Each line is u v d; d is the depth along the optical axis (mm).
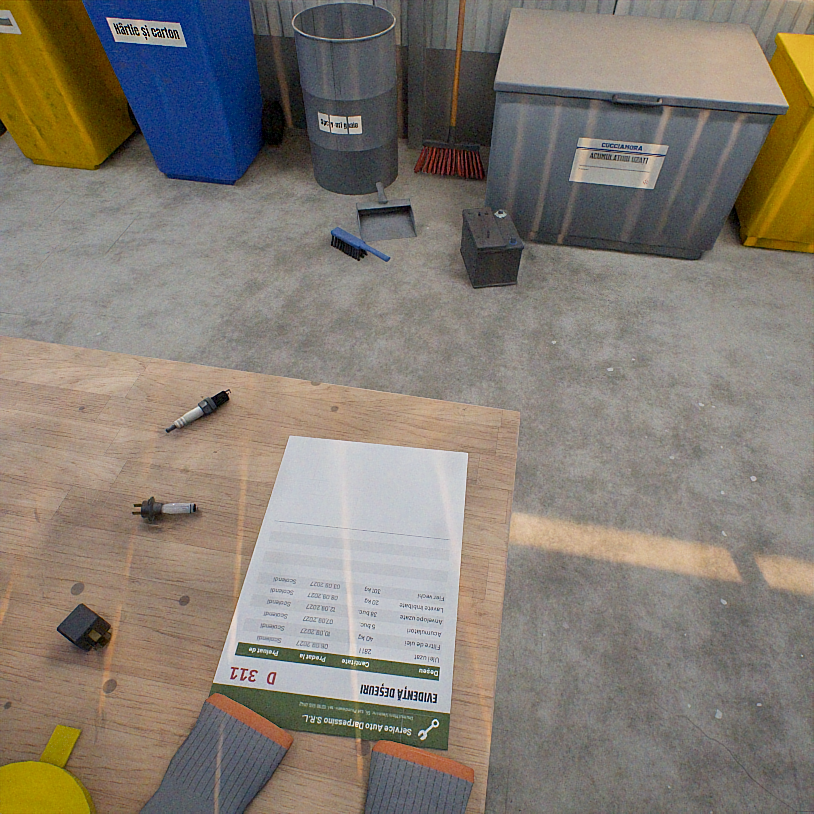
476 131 2777
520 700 1274
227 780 444
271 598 549
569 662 1325
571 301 2111
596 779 1182
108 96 2614
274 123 2731
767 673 1312
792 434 1736
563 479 1633
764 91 1828
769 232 2234
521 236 2338
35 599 549
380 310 2075
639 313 2071
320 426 680
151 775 460
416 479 633
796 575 1458
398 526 597
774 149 2102
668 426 1752
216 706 477
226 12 2196
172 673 508
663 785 1176
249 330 2008
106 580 561
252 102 2557
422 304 2097
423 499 617
